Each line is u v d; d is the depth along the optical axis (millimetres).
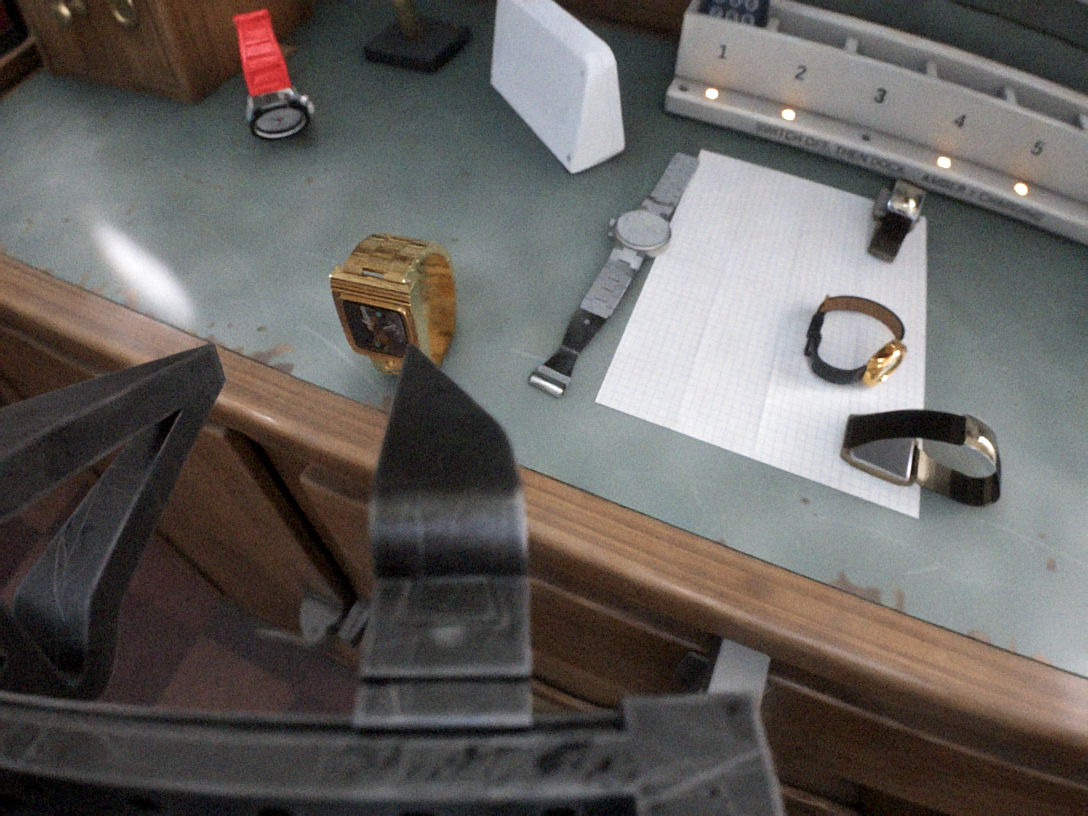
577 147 414
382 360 303
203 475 477
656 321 353
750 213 411
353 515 372
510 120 465
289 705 1042
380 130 453
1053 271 395
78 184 414
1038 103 407
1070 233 411
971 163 432
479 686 67
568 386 325
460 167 429
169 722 65
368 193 410
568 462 299
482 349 337
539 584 334
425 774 60
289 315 347
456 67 509
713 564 273
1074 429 320
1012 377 340
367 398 316
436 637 70
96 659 104
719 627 272
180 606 1128
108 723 63
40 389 516
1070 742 232
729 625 266
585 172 430
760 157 449
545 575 335
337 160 430
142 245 378
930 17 472
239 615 1126
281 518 454
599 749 63
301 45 530
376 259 260
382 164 429
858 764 362
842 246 396
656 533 281
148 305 348
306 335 339
